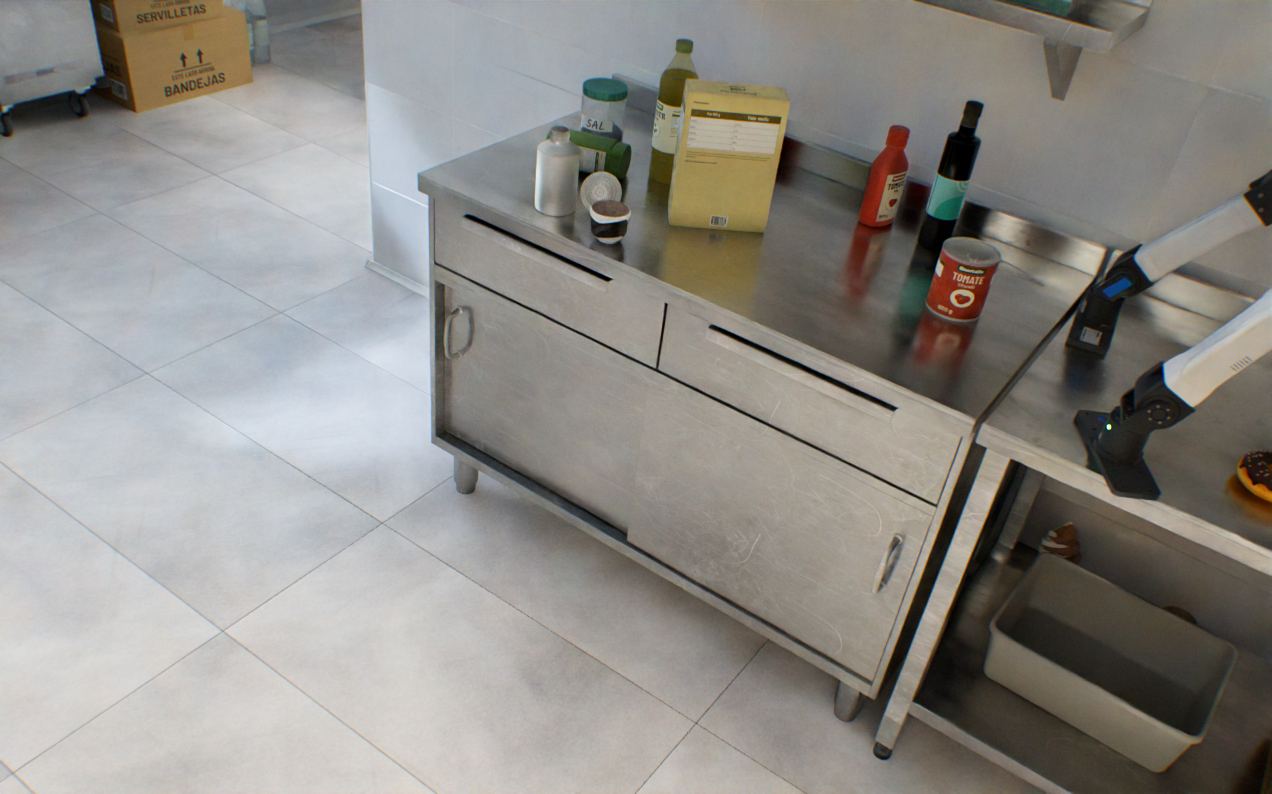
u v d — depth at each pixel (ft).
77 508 8.251
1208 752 6.708
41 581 7.640
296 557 8.086
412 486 8.858
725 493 6.938
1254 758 6.709
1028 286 6.726
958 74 7.068
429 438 9.380
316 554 8.133
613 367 6.977
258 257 11.512
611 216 6.635
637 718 7.244
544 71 9.056
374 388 9.873
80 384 9.463
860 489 6.247
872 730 7.374
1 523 8.043
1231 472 5.360
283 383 9.787
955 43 6.989
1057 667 6.542
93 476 8.552
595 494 7.812
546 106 9.215
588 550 8.480
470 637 7.649
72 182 12.409
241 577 7.869
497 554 8.337
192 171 12.950
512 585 8.093
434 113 10.034
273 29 17.079
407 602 7.848
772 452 6.547
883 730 7.037
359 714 7.033
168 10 13.960
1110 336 6.261
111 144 13.299
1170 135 6.497
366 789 6.605
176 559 7.942
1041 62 6.736
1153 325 6.495
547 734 7.065
